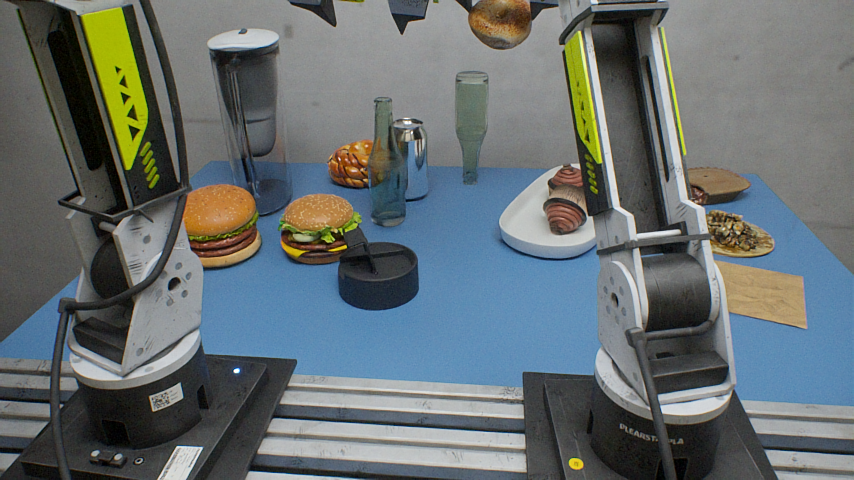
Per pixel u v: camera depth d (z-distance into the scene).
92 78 0.398
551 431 0.519
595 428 0.476
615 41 0.504
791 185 1.207
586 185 0.482
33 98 1.304
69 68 0.439
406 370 0.668
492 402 0.574
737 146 1.186
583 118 0.472
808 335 0.713
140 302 0.456
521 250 0.880
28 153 1.363
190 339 0.504
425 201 1.055
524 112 1.202
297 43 1.192
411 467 0.506
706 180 1.039
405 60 1.184
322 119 1.254
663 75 0.472
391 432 0.533
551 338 0.714
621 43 0.505
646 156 0.494
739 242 0.893
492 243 0.919
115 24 0.395
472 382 0.649
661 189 0.482
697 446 0.437
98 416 0.481
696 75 1.138
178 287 0.485
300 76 1.220
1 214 1.442
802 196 1.215
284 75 1.223
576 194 0.911
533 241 0.909
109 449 0.492
